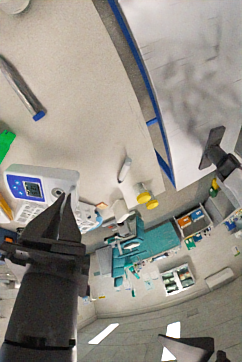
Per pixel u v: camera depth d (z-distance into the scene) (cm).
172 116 26.5
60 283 8.2
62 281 8.5
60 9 7.2
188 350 8.1
